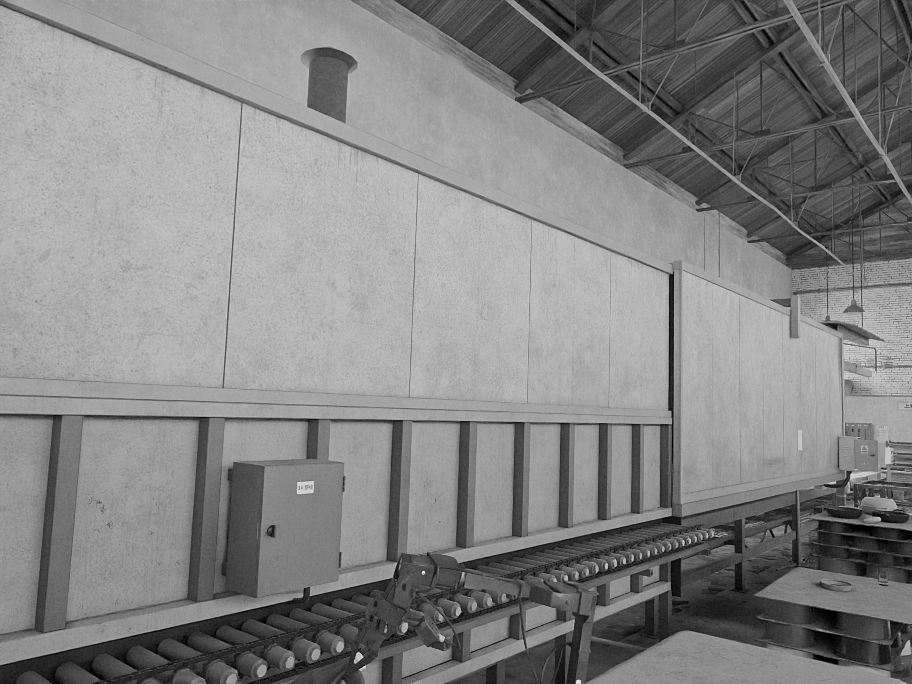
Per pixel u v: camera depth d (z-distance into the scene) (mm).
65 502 1995
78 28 2066
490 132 9798
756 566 8628
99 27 2113
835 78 7928
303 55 4568
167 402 2233
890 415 15938
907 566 5166
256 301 2532
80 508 2084
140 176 2223
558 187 11118
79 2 5646
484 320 3548
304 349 2687
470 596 2930
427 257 3239
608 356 4528
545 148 10868
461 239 3432
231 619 2449
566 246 4180
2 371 1911
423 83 8768
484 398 3526
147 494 2239
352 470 2894
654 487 5055
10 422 1953
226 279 2442
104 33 2123
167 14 6215
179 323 2305
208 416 2340
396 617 1283
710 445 5575
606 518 4377
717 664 2783
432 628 1289
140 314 2207
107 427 2152
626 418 4623
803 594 4309
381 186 3030
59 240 2034
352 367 2868
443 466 3324
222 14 6635
